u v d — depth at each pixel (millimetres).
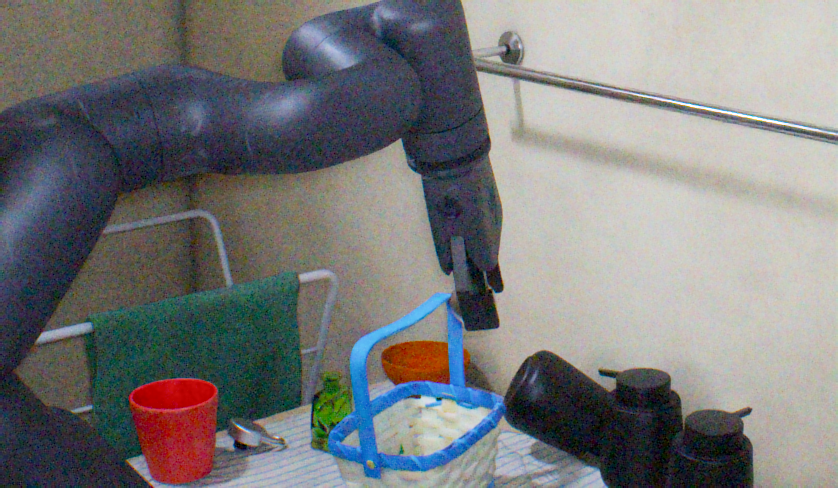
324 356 2347
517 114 1991
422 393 1771
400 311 2201
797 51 1678
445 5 1260
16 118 1057
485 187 1338
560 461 1851
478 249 1324
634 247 1870
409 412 1769
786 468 1739
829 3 1644
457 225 1313
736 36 1733
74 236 1023
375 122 1180
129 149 1104
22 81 2328
